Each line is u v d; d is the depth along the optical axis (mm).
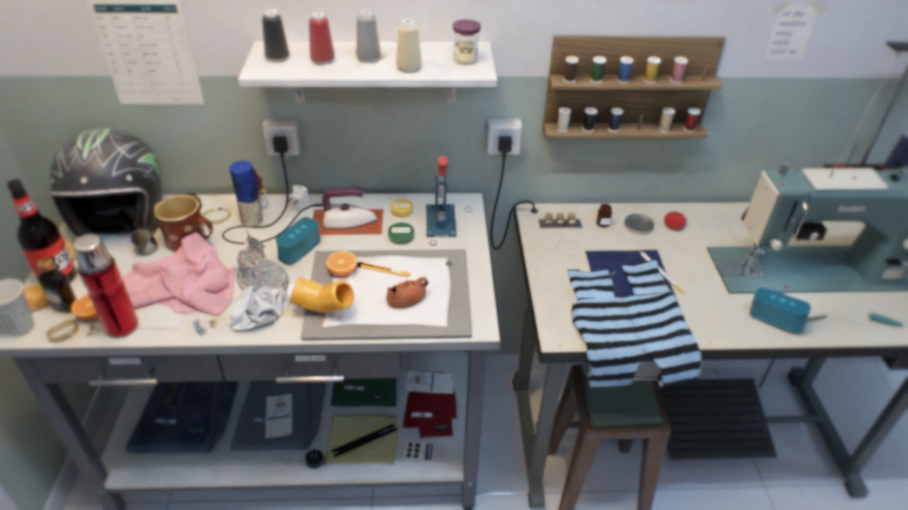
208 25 1623
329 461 1970
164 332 1520
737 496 2126
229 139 1825
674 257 1818
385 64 1573
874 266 1731
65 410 1695
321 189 1943
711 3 1640
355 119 1803
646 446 1838
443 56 1612
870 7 1662
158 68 1686
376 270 1667
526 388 2356
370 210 1865
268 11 1517
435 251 1734
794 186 1580
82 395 2179
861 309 1685
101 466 1881
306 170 1900
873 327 1639
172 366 1579
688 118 1789
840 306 1692
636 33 1681
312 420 2059
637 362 1561
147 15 1600
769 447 2165
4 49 1638
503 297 2254
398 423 2077
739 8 1651
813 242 1881
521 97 1782
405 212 1842
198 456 1973
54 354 1493
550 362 1579
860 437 2301
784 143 1909
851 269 1791
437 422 2071
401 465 1968
